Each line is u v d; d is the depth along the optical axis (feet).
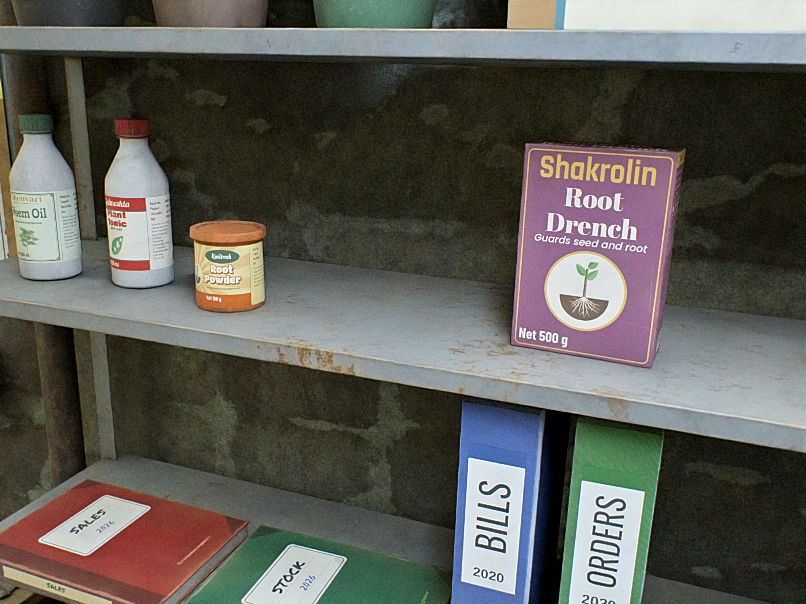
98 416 3.998
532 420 2.235
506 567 2.394
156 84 3.656
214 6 2.522
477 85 3.106
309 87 3.366
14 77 3.471
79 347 4.245
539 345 2.358
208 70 3.512
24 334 4.370
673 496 3.250
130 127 2.771
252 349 2.410
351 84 3.288
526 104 3.046
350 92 3.299
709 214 2.910
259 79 3.436
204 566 3.112
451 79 3.145
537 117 3.047
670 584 3.158
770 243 2.870
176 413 4.164
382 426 3.728
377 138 3.312
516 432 2.263
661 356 2.339
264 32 2.118
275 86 3.418
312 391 3.767
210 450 4.143
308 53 2.088
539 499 2.448
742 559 3.205
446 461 3.603
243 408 3.963
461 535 2.423
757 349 2.426
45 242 2.919
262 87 3.443
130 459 4.046
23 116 2.839
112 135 3.822
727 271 2.970
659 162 2.081
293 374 3.792
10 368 4.491
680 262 3.016
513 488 2.313
